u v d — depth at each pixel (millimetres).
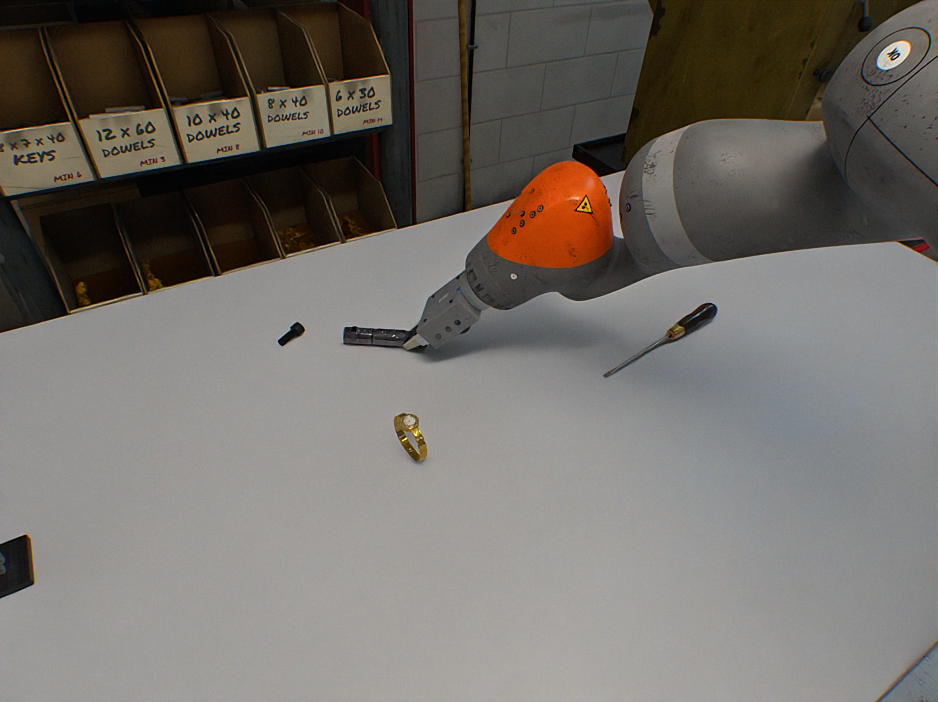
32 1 1066
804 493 740
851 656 597
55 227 1083
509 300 765
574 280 724
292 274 1018
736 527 699
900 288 1087
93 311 920
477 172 2597
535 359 894
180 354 861
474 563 648
